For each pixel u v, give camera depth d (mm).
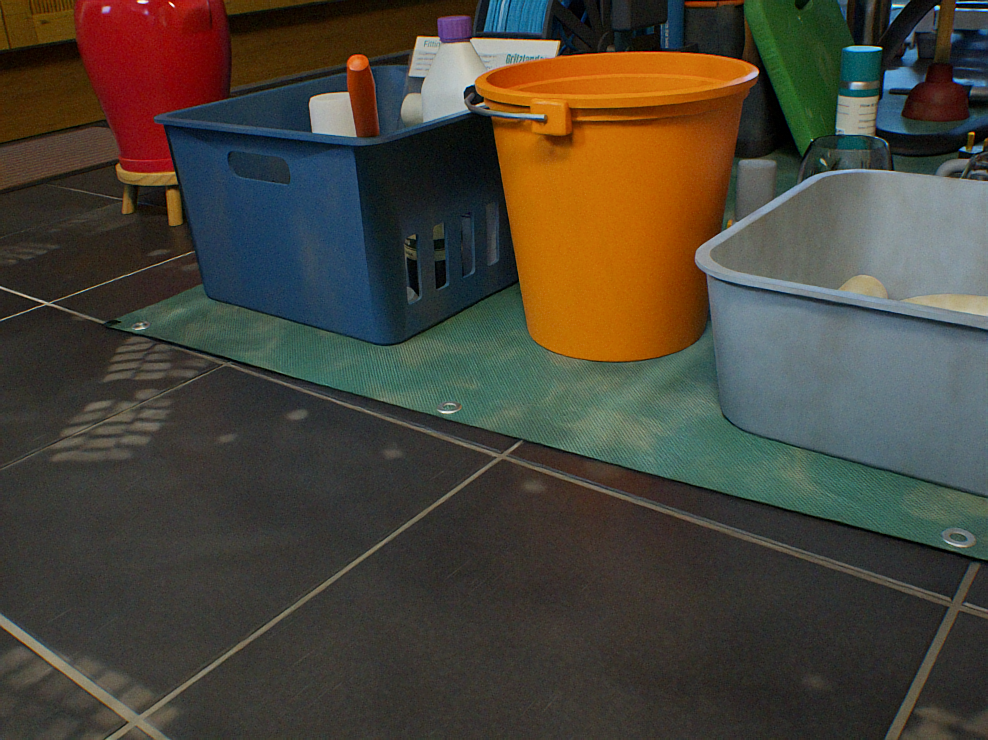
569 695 474
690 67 862
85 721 475
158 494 668
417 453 700
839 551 565
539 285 816
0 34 1810
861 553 562
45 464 715
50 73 1957
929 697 457
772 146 1443
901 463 625
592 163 729
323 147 812
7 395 829
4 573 592
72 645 528
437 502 642
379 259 832
